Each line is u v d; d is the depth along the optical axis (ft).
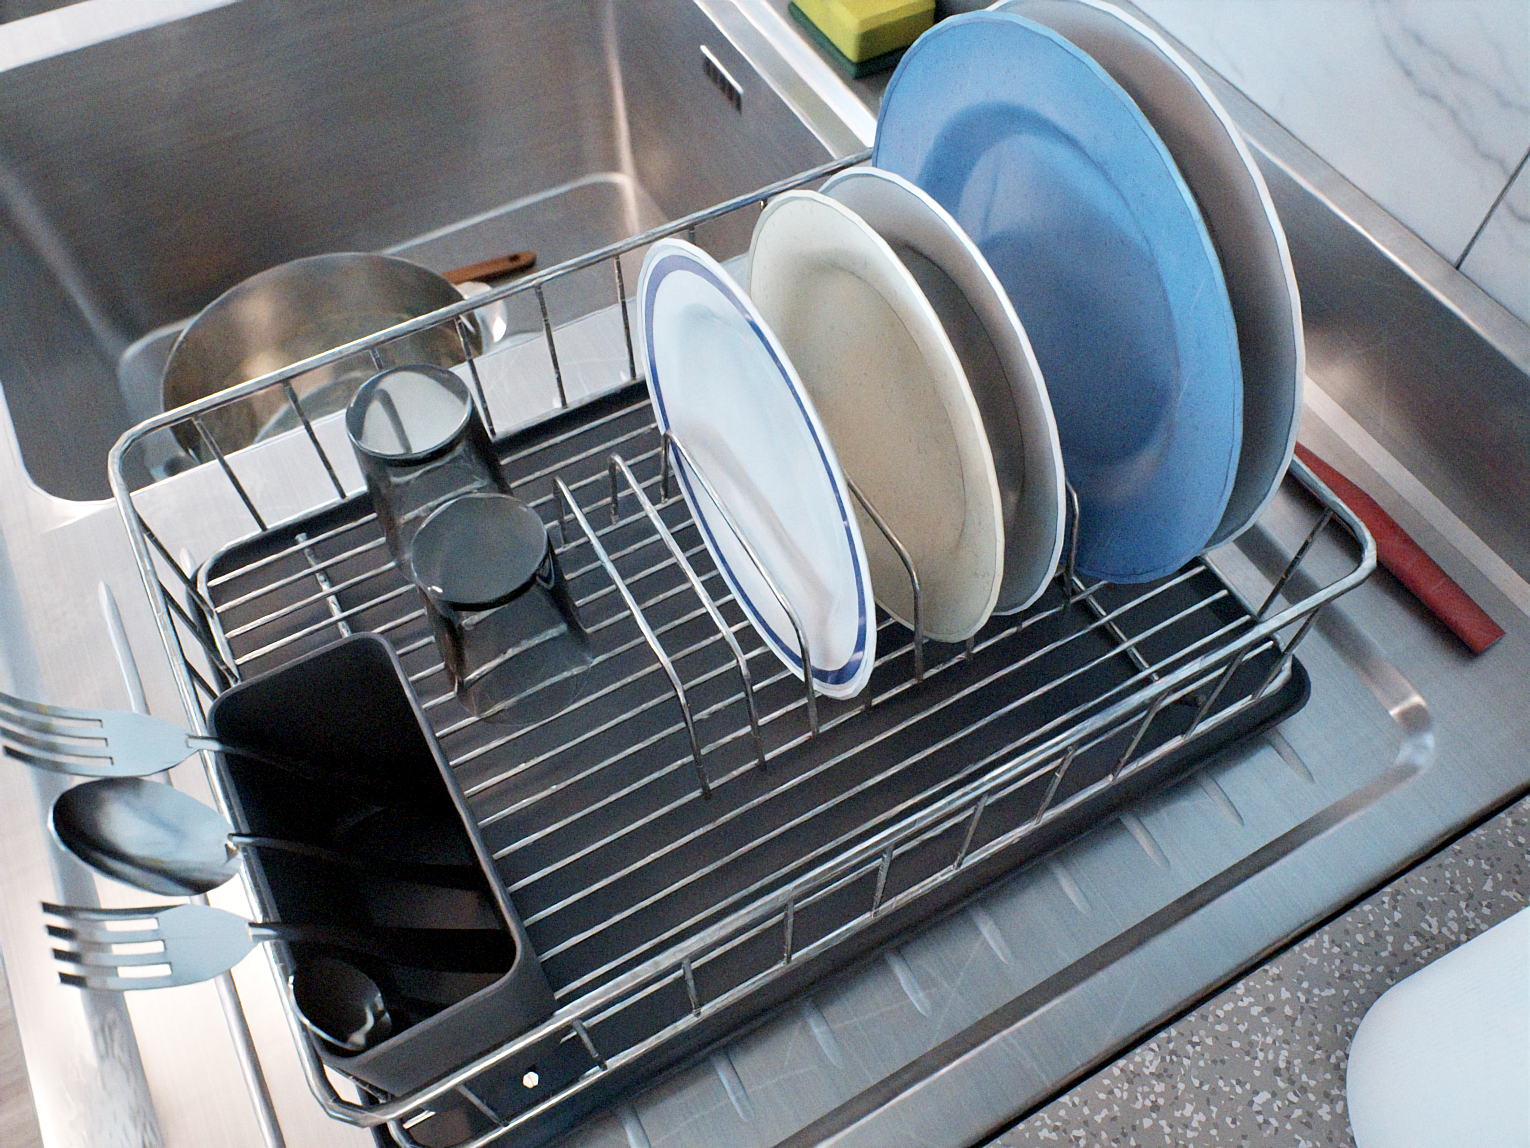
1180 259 1.322
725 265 2.418
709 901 1.702
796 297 1.694
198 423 1.705
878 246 1.378
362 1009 1.224
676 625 1.845
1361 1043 1.417
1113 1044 1.576
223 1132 1.566
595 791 1.791
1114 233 1.469
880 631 1.936
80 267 3.177
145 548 1.558
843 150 2.605
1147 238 1.367
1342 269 1.988
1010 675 1.892
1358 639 1.910
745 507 1.776
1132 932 1.693
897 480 1.693
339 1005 1.204
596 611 1.958
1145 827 1.774
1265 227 1.306
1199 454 1.434
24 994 1.616
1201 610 1.954
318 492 2.119
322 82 3.159
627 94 3.534
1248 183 1.302
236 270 3.429
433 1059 1.257
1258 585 2.007
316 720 1.479
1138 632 1.932
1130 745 1.597
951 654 1.913
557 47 3.418
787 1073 1.601
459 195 3.611
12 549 2.057
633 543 2.029
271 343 3.109
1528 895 1.545
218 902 1.728
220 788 1.376
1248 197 1.311
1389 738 1.857
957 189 1.736
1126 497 1.626
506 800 1.784
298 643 1.929
